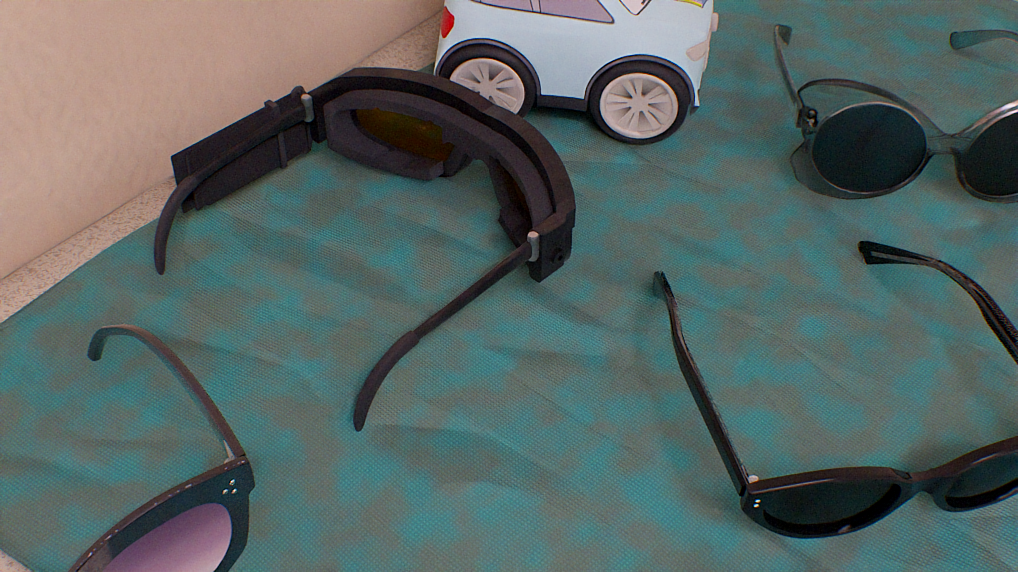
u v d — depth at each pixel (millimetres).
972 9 737
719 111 661
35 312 544
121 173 597
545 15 606
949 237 586
